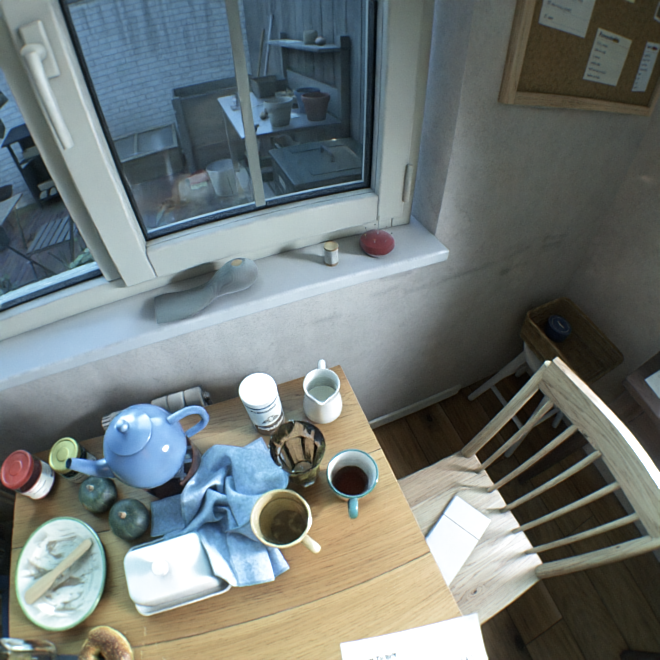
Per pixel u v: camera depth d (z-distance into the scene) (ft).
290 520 1.644
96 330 1.835
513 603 2.862
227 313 1.911
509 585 1.987
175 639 1.233
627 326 3.039
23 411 2.093
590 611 2.618
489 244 2.607
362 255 2.165
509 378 4.903
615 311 3.158
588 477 3.707
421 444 4.330
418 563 1.467
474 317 3.396
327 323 2.607
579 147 2.121
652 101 1.884
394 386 3.865
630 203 2.633
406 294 2.692
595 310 3.436
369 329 2.858
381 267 2.088
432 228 2.321
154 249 1.785
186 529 1.510
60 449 1.670
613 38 1.431
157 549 1.374
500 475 3.922
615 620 2.476
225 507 1.601
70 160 1.265
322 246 2.245
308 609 1.348
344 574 1.459
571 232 2.945
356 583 1.425
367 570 1.465
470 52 1.397
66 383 2.073
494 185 2.147
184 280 2.087
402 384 3.908
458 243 2.465
